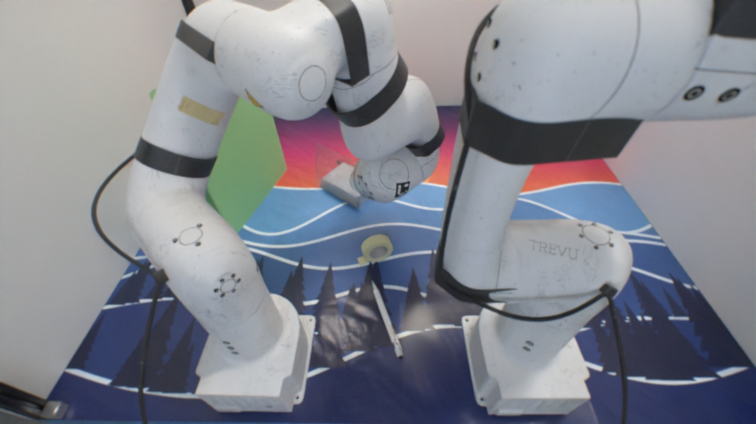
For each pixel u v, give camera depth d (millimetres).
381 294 582
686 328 527
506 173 200
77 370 507
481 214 229
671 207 625
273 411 460
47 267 483
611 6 147
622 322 536
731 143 517
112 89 601
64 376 501
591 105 169
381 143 402
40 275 473
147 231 328
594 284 293
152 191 351
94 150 563
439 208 720
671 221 625
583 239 296
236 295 335
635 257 621
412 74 946
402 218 703
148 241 325
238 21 277
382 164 464
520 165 195
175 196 352
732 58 152
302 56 261
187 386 487
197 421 456
